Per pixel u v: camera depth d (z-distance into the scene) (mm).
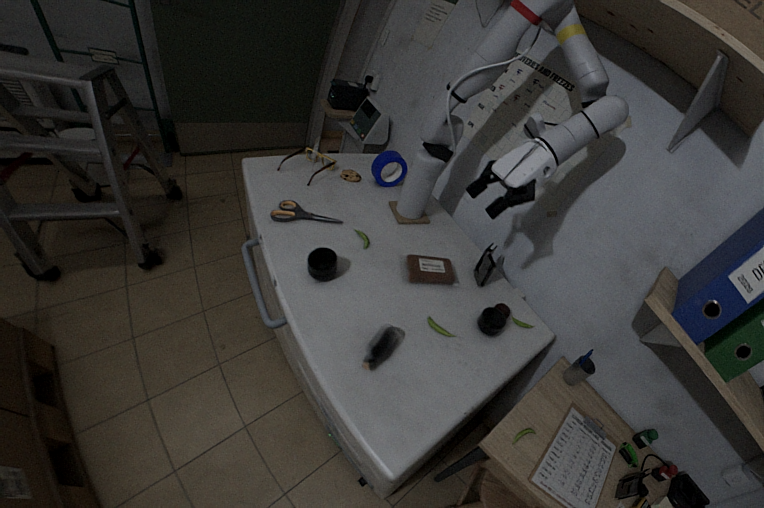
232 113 590
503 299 777
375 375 409
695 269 607
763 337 394
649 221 664
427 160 558
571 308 865
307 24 578
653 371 834
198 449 335
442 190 886
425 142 546
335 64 975
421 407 442
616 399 937
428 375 489
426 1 532
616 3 308
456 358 558
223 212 666
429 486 971
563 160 459
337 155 584
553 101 611
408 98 769
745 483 855
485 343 639
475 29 559
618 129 589
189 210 491
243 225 762
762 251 346
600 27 464
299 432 689
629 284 757
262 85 642
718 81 348
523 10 297
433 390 479
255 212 319
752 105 342
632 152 604
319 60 839
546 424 726
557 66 558
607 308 814
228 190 707
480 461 1010
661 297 469
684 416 852
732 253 430
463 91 430
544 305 902
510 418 662
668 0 228
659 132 556
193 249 498
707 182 564
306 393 675
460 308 646
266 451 546
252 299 723
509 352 676
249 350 643
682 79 470
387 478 336
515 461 595
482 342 635
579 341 903
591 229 736
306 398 778
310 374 386
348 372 373
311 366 328
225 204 682
